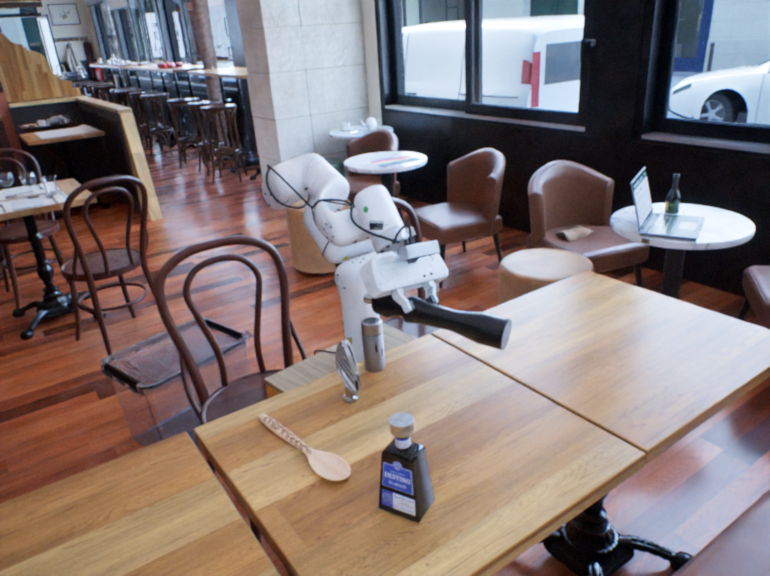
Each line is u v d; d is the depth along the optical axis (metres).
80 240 5.175
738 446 2.297
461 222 3.736
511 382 1.382
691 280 3.686
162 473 1.163
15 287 3.852
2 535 1.039
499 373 1.420
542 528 0.993
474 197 4.059
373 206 1.227
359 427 1.260
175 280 4.198
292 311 3.627
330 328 3.393
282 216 5.489
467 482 1.092
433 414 1.287
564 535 1.815
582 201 3.526
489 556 0.940
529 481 1.085
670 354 1.453
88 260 3.299
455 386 1.380
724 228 2.567
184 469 1.170
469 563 0.930
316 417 1.301
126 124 5.427
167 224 5.467
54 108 6.815
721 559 1.238
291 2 5.181
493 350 1.519
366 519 1.025
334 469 1.134
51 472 2.390
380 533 0.995
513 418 1.258
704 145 3.403
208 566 0.953
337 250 1.539
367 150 4.977
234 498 2.197
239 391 2.005
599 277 1.896
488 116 4.748
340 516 1.034
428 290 1.257
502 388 1.362
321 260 4.030
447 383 1.393
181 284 4.124
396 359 1.506
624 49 3.617
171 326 1.876
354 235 1.287
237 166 6.761
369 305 1.534
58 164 7.003
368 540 0.983
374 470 1.136
